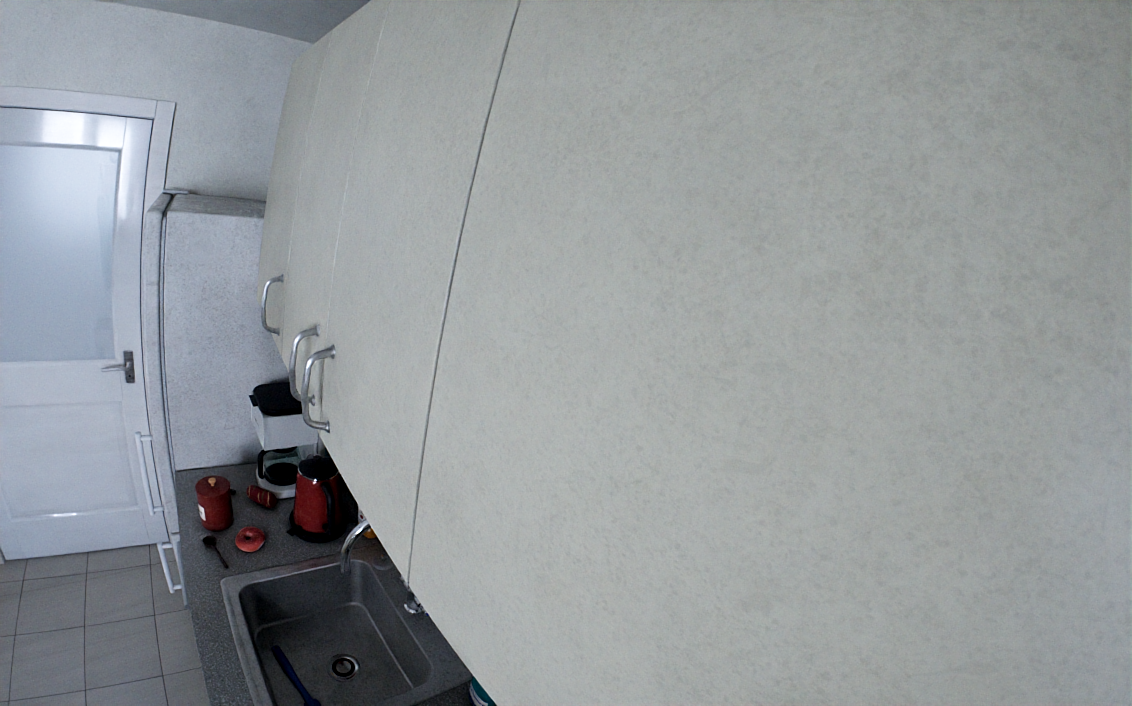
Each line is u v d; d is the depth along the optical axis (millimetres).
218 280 1175
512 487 337
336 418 643
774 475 198
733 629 209
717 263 218
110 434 1514
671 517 238
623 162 256
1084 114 99
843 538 174
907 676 146
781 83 187
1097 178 100
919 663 143
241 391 1334
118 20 1025
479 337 362
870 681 157
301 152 849
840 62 166
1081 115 100
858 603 166
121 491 1601
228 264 1181
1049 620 108
